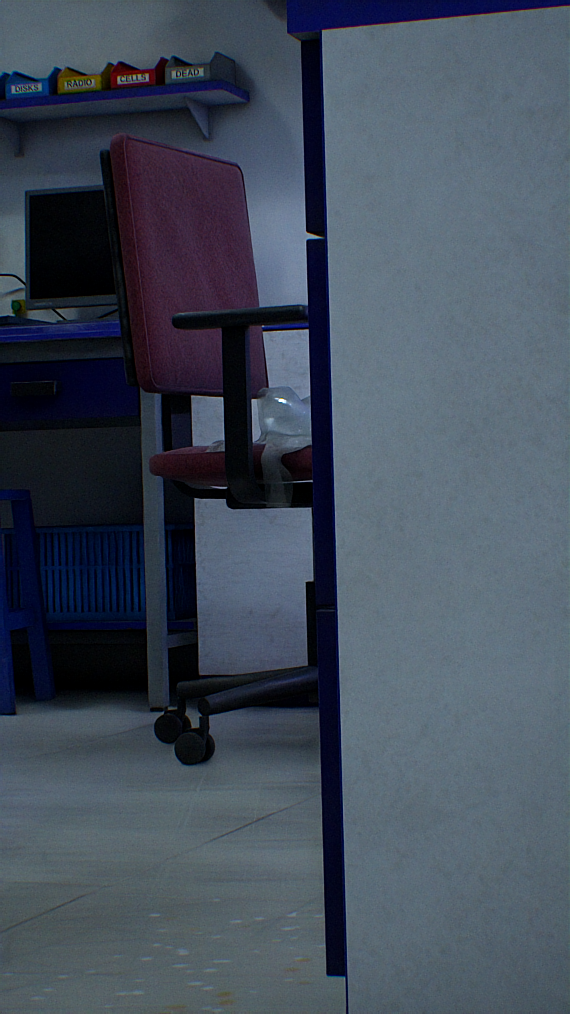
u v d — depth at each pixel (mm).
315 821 2784
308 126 1574
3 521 5069
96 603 4941
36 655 4588
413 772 1543
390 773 1548
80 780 3266
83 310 4999
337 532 1559
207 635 4334
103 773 3342
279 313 3302
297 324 4265
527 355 1513
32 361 4376
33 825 2819
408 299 1540
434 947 1539
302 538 4268
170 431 3698
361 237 1551
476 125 1523
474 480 1526
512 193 1515
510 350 1517
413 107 1537
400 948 1547
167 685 4311
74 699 4627
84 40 4990
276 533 4285
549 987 1513
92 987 1865
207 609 4333
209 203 3744
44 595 4674
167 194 3626
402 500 1543
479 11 1521
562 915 1510
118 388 4315
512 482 1518
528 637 1515
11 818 2887
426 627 1539
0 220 5063
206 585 4333
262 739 3756
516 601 1518
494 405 1521
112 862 2515
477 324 1524
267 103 4851
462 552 1530
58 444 5022
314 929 2089
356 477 1554
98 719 4176
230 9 4876
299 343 4265
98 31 4979
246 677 3663
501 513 1520
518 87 1513
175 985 1864
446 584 1534
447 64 1529
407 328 1541
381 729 1550
